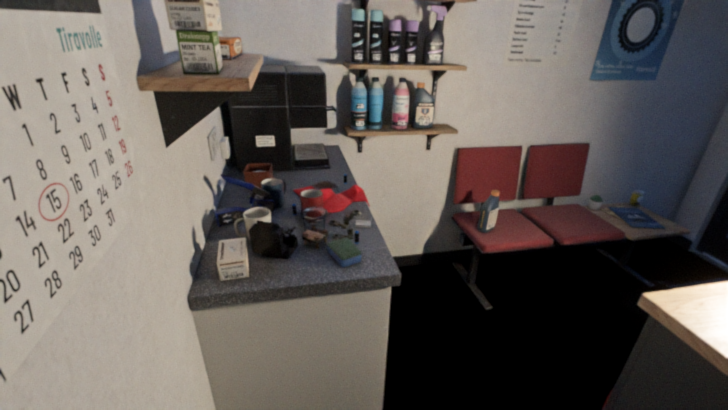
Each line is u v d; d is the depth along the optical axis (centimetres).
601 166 259.0
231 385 105.8
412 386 172.1
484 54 204.9
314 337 104.6
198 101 78.6
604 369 184.7
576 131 241.2
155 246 71.2
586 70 223.1
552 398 169.1
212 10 73.9
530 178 239.3
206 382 101.0
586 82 226.7
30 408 36.0
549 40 209.3
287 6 173.8
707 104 255.1
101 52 54.9
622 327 211.8
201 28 70.7
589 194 268.3
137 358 60.0
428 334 201.7
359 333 107.8
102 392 49.0
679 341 81.0
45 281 39.2
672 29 223.3
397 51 183.4
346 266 102.2
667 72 236.4
